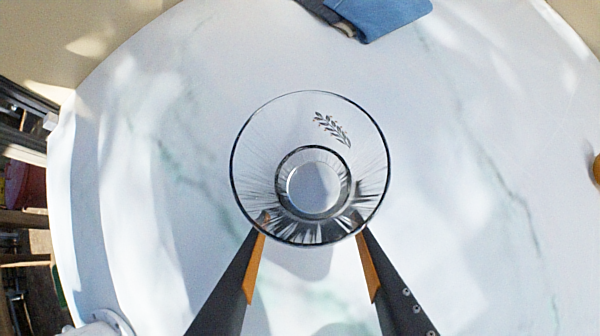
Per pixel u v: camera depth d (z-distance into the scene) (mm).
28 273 975
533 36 224
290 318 165
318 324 161
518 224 161
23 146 406
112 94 260
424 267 165
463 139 191
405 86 212
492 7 246
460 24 234
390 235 176
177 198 203
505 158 180
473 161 184
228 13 274
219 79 237
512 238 158
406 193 184
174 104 235
